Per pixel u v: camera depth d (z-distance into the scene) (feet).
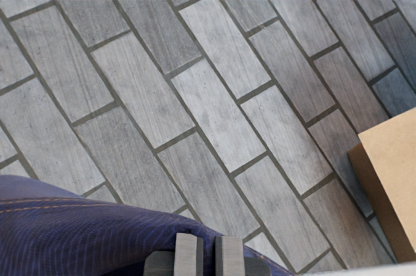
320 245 5.453
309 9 6.123
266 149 5.520
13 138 4.719
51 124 4.854
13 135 4.723
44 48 5.004
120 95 5.136
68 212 0.854
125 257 0.778
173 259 0.741
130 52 5.271
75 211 0.853
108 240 0.782
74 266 0.799
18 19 4.987
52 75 4.968
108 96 5.098
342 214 5.625
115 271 0.930
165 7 5.526
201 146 5.288
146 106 5.193
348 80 6.069
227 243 0.747
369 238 5.662
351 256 5.540
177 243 0.739
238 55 5.671
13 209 0.886
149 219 0.791
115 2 5.357
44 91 4.905
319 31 6.095
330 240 5.509
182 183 5.133
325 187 5.638
